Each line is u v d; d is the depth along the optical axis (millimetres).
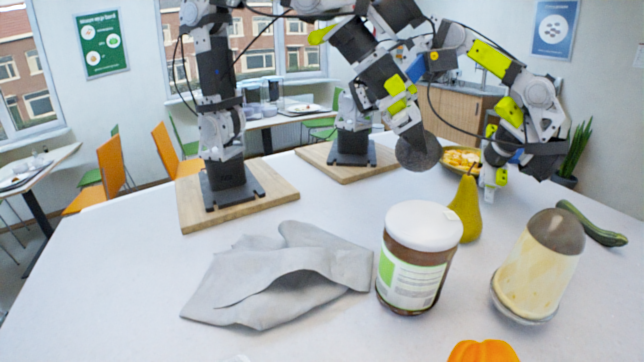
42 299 276
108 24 1682
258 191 528
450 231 238
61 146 1870
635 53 1289
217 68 428
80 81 1758
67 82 1692
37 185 1840
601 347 198
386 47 3363
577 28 1619
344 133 674
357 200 541
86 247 398
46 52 1483
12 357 190
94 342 234
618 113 1550
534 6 1868
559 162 335
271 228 462
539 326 244
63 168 1952
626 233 371
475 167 601
